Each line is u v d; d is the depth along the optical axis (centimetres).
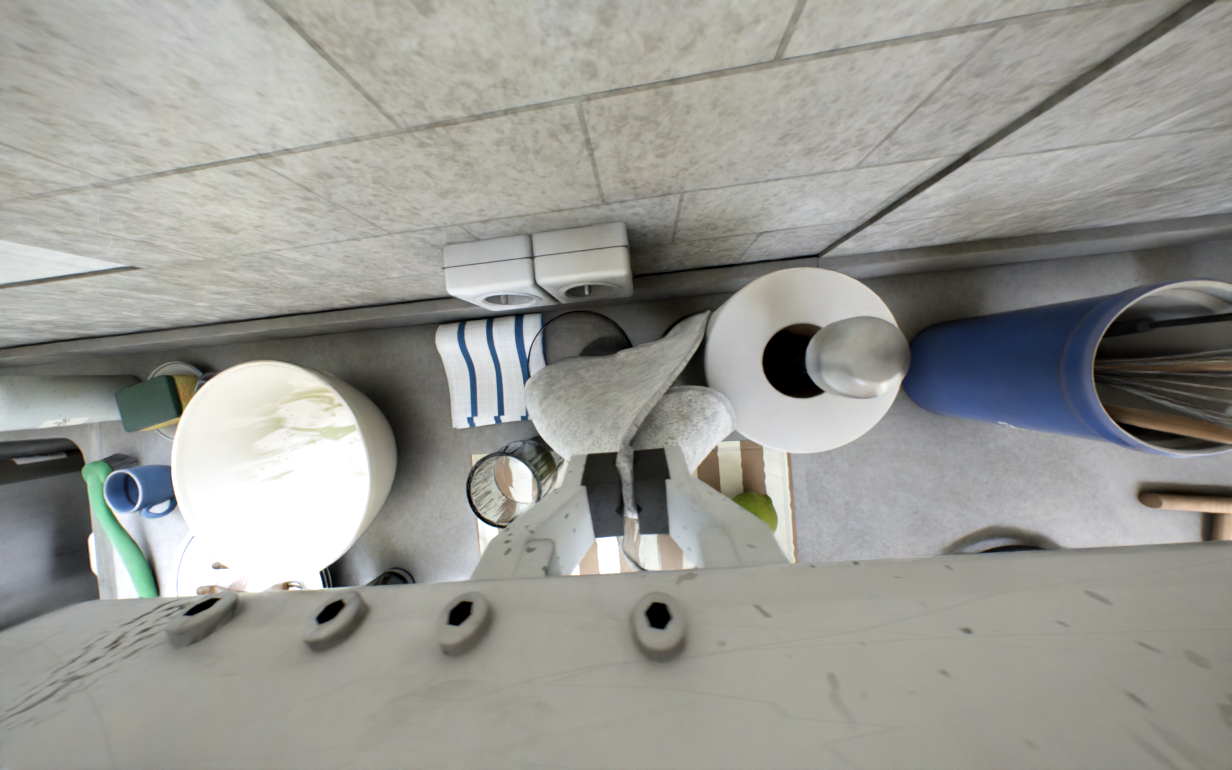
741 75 11.3
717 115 13.1
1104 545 35.0
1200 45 11.1
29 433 51.1
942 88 12.6
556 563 5.8
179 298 30.0
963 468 36.4
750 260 32.3
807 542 38.5
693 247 27.5
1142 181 20.9
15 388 38.6
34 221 16.5
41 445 66.6
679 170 16.5
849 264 31.6
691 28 9.6
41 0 7.8
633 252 27.5
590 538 7.9
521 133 13.2
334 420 43.2
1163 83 12.7
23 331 37.0
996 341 27.0
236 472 39.1
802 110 13.2
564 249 22.0
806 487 38.3
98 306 30.4
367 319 37.8
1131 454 34.5
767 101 12.6
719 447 39.3
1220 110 14.5
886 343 10.6
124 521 49.8
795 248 29.8
